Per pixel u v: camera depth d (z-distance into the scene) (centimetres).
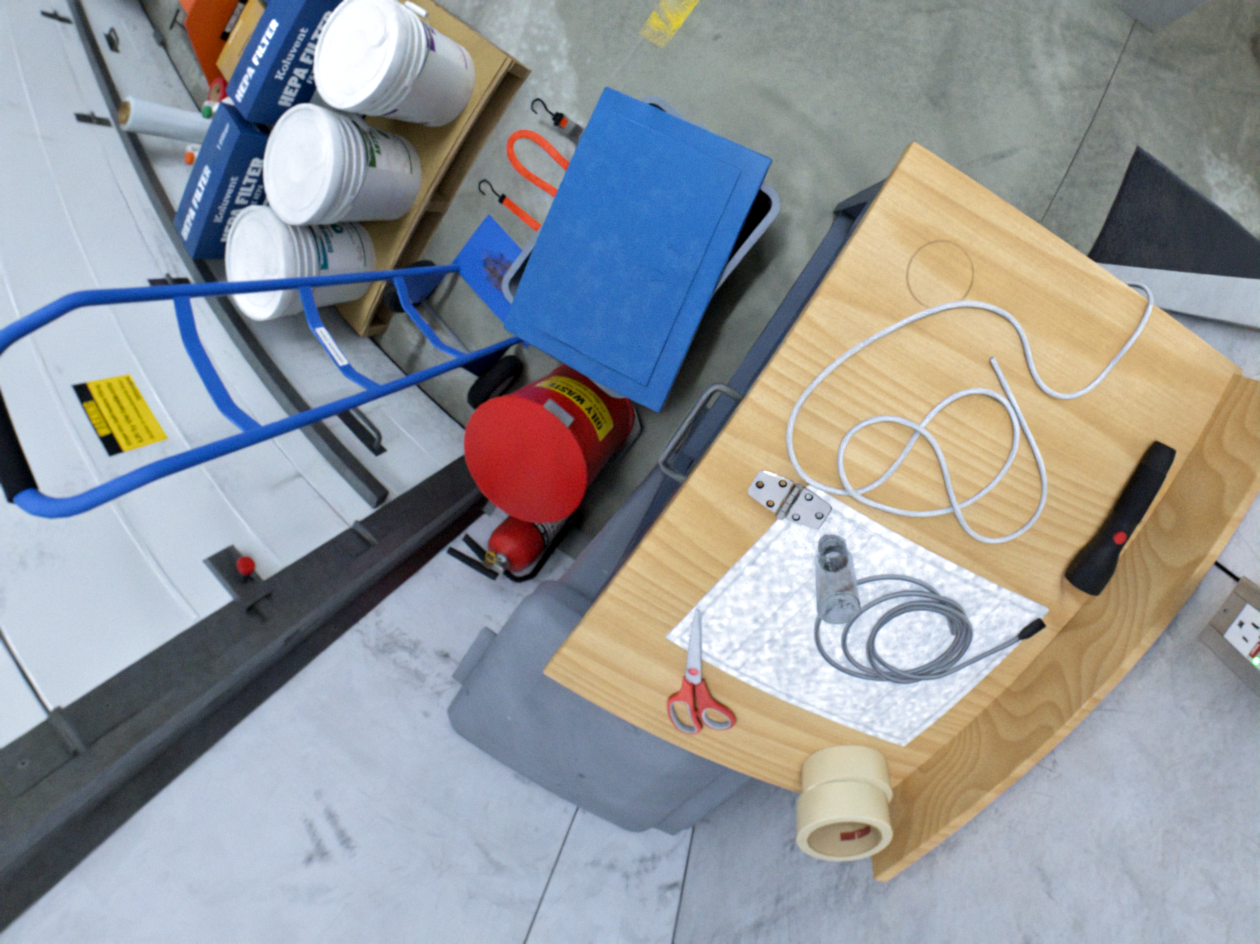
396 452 106.5
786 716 39.6
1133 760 23.0
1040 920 16.2
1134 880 14.9
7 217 49.6
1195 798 17.0
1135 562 38.9
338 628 56.3
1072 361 44.3
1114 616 36.0
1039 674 37.5
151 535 40.3
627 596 42.0
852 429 43.7
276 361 98.2
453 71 126.1
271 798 26.0
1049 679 36.0
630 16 151.8
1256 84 146.3
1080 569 38.8
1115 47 148.4
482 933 25.1
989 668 39.5
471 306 142.0
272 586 51.0
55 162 69.3
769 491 43.0
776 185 145.0
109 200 80.4
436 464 113.5
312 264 105.0
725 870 41.5
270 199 96.7
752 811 50.8
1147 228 140.9
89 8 119.8
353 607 62.6
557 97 149.2
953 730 38.7
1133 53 148.1
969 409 44.1
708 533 42.9
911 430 44.0
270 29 96.7
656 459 136.1
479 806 42.0
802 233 143.4
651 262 110.0
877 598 41.0
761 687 39.8
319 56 101.6
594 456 104.9
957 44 149.1
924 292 45.5
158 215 94.3
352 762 37.0
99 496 25.1
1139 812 18.9
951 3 150.6
